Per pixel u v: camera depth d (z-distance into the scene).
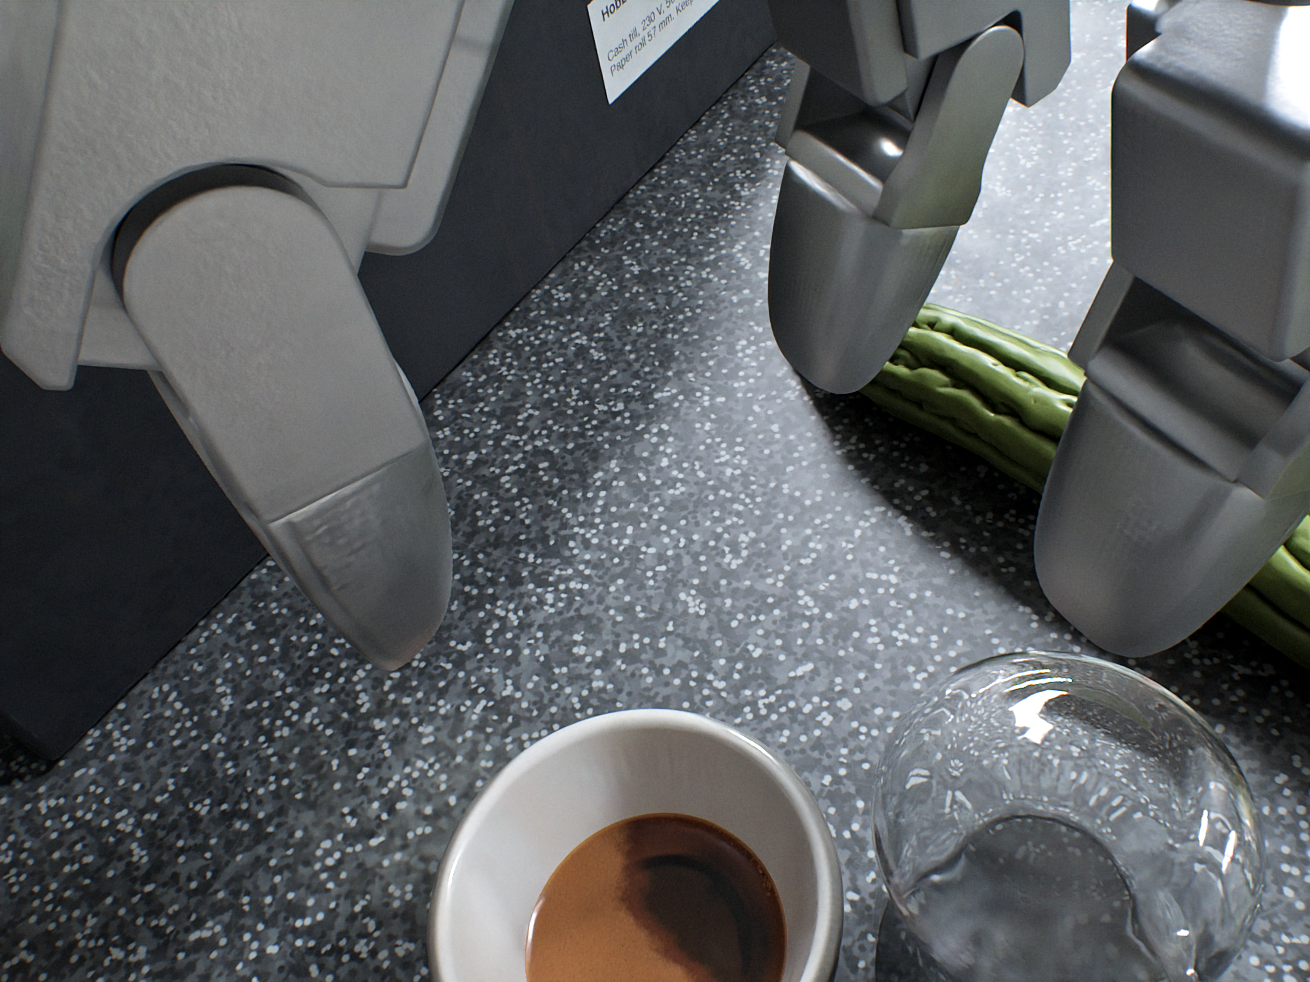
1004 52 0.143
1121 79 0.101
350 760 0.305
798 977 0.212
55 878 0.296
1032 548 0.316
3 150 0.074
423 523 0.104
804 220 0.162
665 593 0.323
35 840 0.304
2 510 0.272
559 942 0.239
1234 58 0.097
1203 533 0.123
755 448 0.352
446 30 0.076
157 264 0.075
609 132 0.407
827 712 0.294
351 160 0.078
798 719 0.294
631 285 0.406
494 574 0.336
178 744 0.315
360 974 0.270
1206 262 0.105
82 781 0.313
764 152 0.442
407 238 0.087
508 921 0.236
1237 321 0.106
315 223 0.079
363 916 0.279
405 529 0.102
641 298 0.401
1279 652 0.288
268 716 0.317
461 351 0.383
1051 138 0.423
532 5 0.354
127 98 0.069
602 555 0.335
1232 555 0.126
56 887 0.295
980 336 0.316
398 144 0.079
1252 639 0.291
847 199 0.157
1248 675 0.286
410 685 0.316
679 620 0.317
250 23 0.070
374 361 0.088
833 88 0.163
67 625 0.297
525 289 0.399
